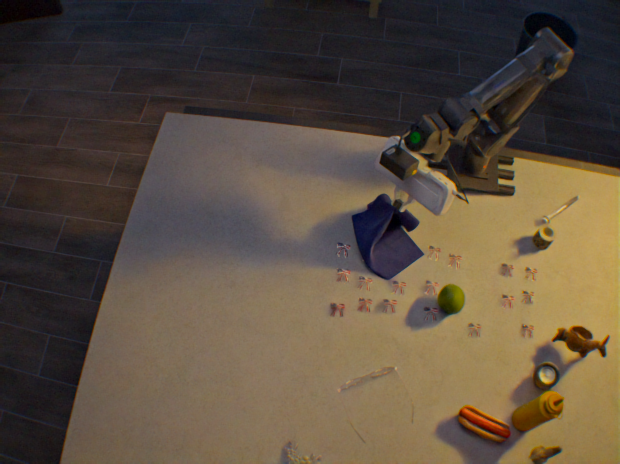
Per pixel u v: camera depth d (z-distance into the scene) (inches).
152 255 52.97
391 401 46.68
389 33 109.05
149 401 46.46
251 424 45.73
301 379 47.60
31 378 76.44
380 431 45.47
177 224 54.53
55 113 100.00
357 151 58.54
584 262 52.64
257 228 54.34
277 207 55.41
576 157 95.40
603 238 53.90
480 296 51.10
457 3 114.28
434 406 46.41
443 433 45.29
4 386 75.61
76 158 94.93
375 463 44.19
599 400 46.09
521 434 45.00
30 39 110.57
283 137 59.35
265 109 99.51
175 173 57.28
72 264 85.36
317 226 54.45
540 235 51.96
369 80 102.87
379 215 52.53
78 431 44.91
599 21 114.08
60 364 77.69
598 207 55.63
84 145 96.24
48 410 74.30
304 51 106.39
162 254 53.02
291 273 52.19
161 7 113.52
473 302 50.83
